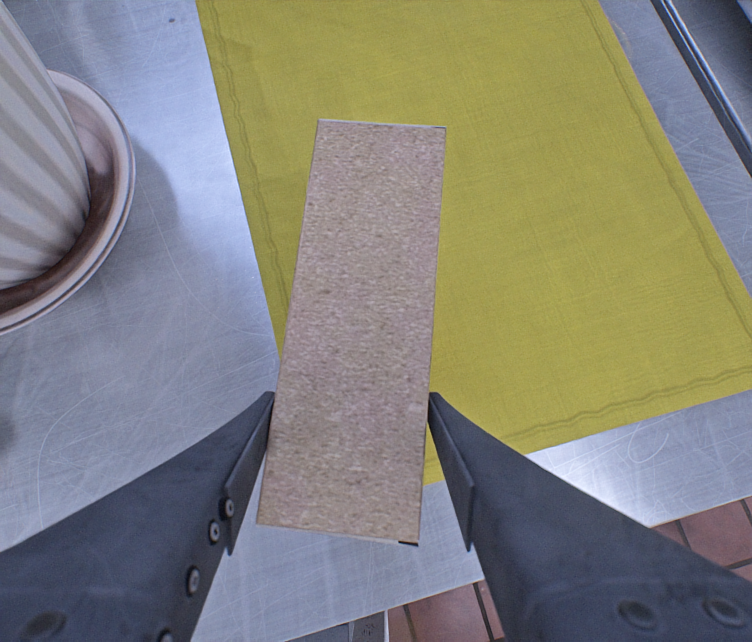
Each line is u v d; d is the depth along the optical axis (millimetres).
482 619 994
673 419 233
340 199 149
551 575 68
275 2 308
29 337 250
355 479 126
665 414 233
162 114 287
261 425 124
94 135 265
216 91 290
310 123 283
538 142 275
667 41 295
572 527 79
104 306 254
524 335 244
